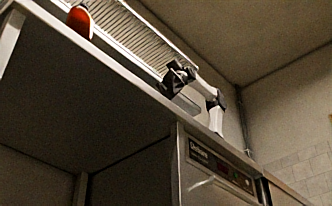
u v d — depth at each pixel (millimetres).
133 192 1296
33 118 1230
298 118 3012
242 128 3290
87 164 1477
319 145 2756
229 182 1371
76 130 1287
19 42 965
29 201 1346
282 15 2943
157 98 1164
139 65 1608
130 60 1577
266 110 3289
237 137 3110
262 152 3094
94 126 1269
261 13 2926
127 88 1114
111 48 1521
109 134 1309
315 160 2719
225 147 1390
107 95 1139
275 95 3302
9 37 826
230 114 3220
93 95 1138
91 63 1028
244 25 3020
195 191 1165
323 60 3125
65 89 1115
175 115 1223
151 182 1255
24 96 1139
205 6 2868
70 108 1189
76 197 1448
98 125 1265
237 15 2939
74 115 1218
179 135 1209
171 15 2933
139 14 2723
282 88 3286
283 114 3137
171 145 1200
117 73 1061
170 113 1214
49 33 942
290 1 2839
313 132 2852
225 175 1371
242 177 1477
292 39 3144
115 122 1252
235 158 1450
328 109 2860
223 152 1413
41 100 1155
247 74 3483
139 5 2791
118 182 1388
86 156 1428
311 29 3059
